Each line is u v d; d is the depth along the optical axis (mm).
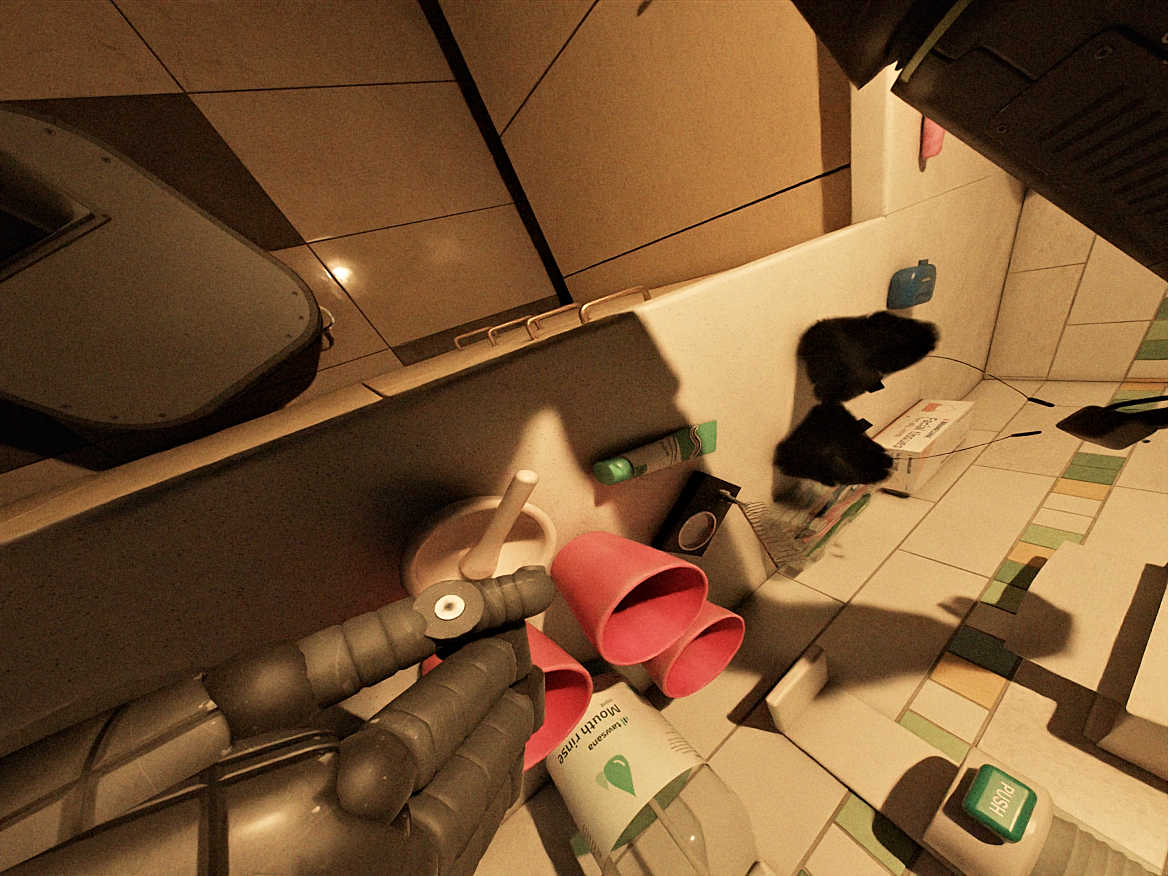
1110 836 278
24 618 162
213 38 651
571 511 315
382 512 231
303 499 206
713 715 426
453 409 236
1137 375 724
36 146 457
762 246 591
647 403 326
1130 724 282
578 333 271
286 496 201
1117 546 464
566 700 261
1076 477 573
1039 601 390
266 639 217
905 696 390
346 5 723
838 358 391
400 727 56
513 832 384
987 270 693
